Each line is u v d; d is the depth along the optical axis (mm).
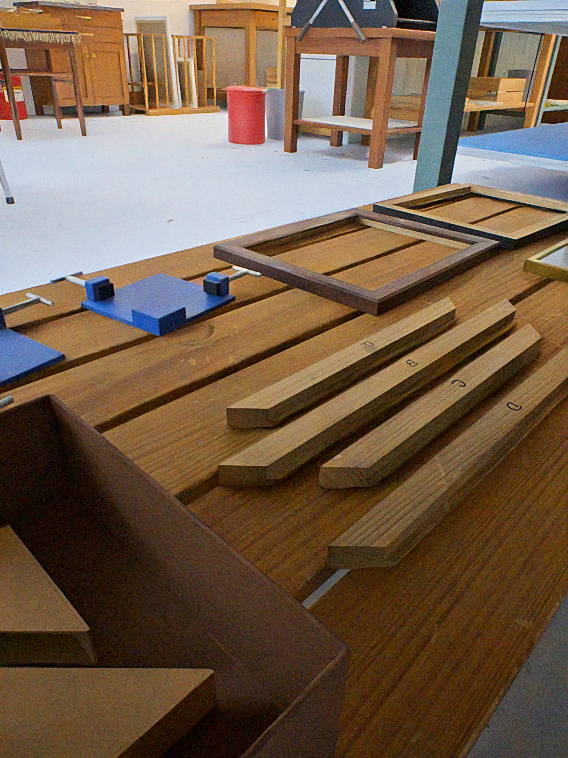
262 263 749
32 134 3606
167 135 3781
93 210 2009
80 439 326
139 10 4873
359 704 262
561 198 2456
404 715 258
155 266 774
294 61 3059
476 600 314
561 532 362
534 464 422
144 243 1693
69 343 566
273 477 387
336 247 878
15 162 2754
